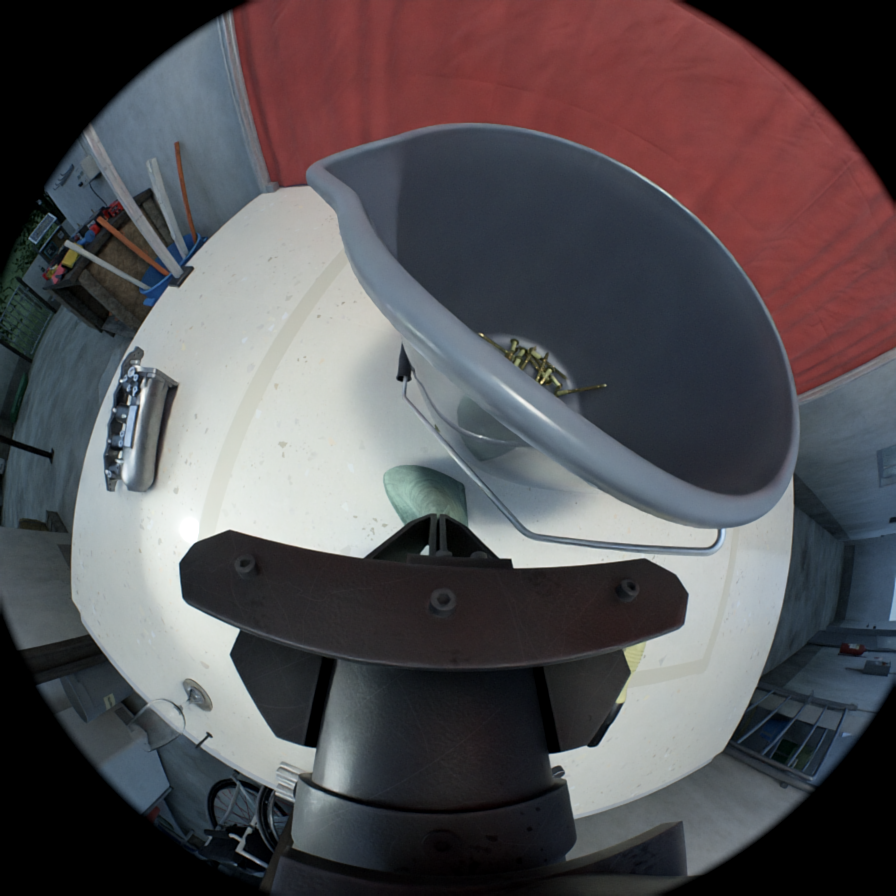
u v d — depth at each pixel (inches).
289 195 16.96
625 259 8.55
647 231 7.00
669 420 8.30
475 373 2.08
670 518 2.19
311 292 14.12
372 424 12.75
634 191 5.97
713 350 6.78
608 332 11.52
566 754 9.12
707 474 4.55
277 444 11.76
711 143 5.56
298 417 12.25
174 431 10.66
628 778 8.16
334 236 15.68
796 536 54.96
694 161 7.71
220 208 21.98
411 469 9.85
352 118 10.81
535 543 12.49
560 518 12.96
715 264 5.66
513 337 14.74
